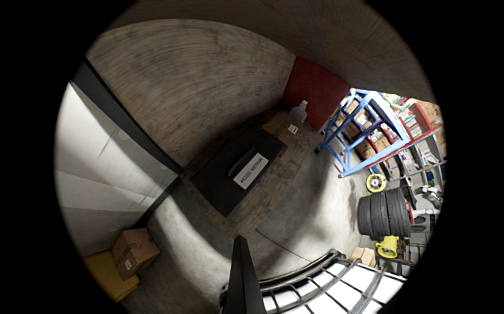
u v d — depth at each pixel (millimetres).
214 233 492
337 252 315
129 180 191
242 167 376
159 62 78
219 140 632
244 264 134
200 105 335
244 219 425
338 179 819
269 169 575
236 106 532
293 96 792
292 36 115
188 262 308
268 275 331
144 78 77
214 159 377
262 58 312
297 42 151
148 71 73
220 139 636
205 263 341
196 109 334
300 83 621
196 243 419
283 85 712
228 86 363
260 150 423
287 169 589
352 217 567
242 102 542
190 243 405
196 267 301
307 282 200
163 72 110
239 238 329
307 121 885
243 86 430
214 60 198
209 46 135
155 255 216
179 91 207
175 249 337
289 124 599
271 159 408
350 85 281
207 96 326
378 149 703
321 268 249
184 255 333
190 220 502
